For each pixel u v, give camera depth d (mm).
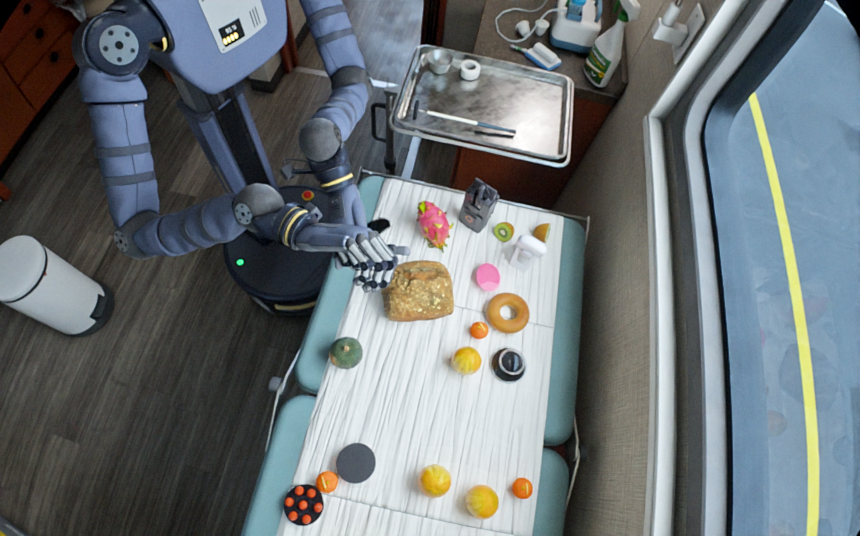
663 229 794
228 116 1111
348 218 732
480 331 951
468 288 1033
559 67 1285
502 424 909
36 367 1604
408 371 939
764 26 627
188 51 719
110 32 576
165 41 656
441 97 1122
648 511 600
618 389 888
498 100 1136
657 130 904
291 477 834
